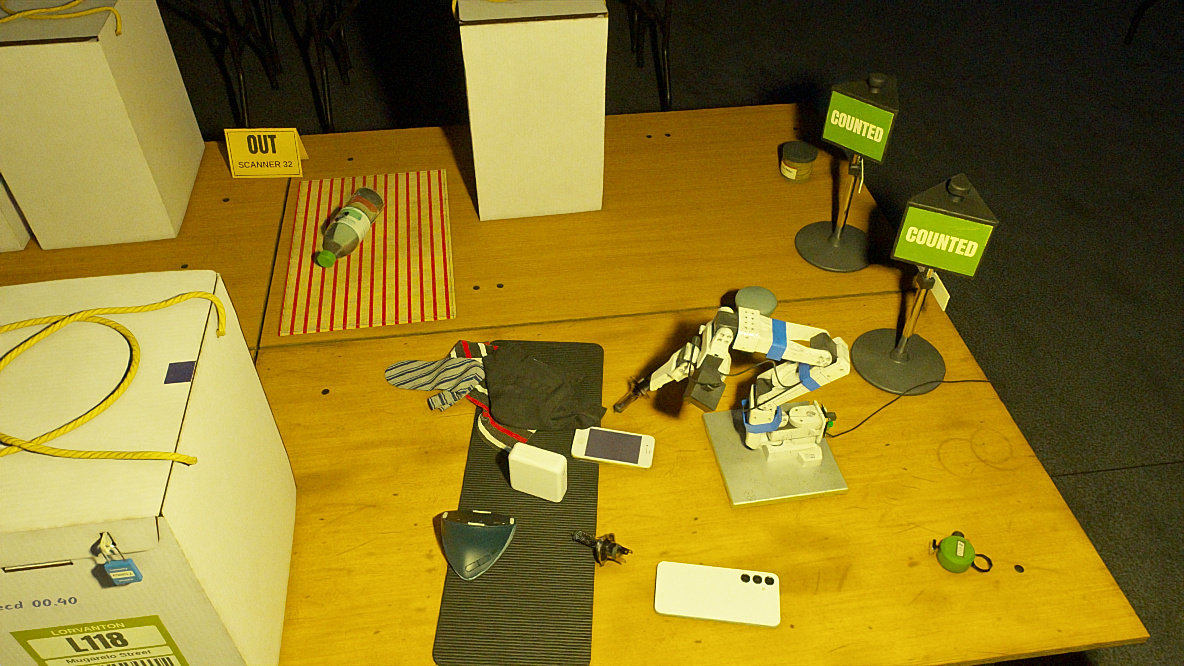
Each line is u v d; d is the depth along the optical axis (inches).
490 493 50.89
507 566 47.45
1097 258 111.81
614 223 69.83
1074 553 48.36
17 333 36.83
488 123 64.09
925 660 43.90
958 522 49.77
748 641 44.58
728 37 156.30
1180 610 76.71
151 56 66.22
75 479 31.44
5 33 56.90
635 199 72.20
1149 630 75.35
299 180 73.94
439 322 61.47
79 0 60.09
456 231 68.99
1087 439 90.48
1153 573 79.32
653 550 48.37
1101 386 95.84
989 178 124.69
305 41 154.39
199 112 136.76
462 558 46.89
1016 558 48.11
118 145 62.10
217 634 36.48
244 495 40.37
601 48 61.39
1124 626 45.26
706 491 51.23
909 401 56.36
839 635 44.83
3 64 57.04
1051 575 47.37
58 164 62.37
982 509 50.41
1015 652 44.22
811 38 156.17
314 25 118.16
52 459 32.08
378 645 44.33
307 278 64.61
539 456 48.84
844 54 151.81
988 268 110.27
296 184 73.52
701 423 54.95
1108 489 85.96
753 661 43.82
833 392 56.89
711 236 68.68
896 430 54.61
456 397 55.80
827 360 45.85
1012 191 122.40
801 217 70.53
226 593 36.70
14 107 59.11
